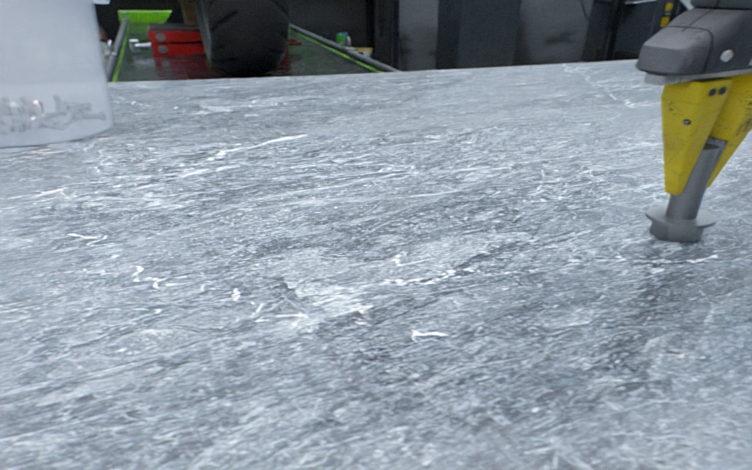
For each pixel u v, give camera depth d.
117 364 0.263
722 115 0.355
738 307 0.308
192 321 0.294
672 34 0.304
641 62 0.310
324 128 0.651
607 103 0.762
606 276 0.338
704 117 0.330
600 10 5.150
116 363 0.264
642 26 4.738
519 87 0.867
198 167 0.521
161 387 0.249
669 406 0.239
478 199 0.451
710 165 0.358
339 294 0.318
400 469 0.208
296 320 0.295
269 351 0.271
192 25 1.973
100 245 0.375
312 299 0.313
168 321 0.294
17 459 0.214
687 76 0.314
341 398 0.242
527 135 0.622
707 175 0.361
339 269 0.345
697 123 0.330
